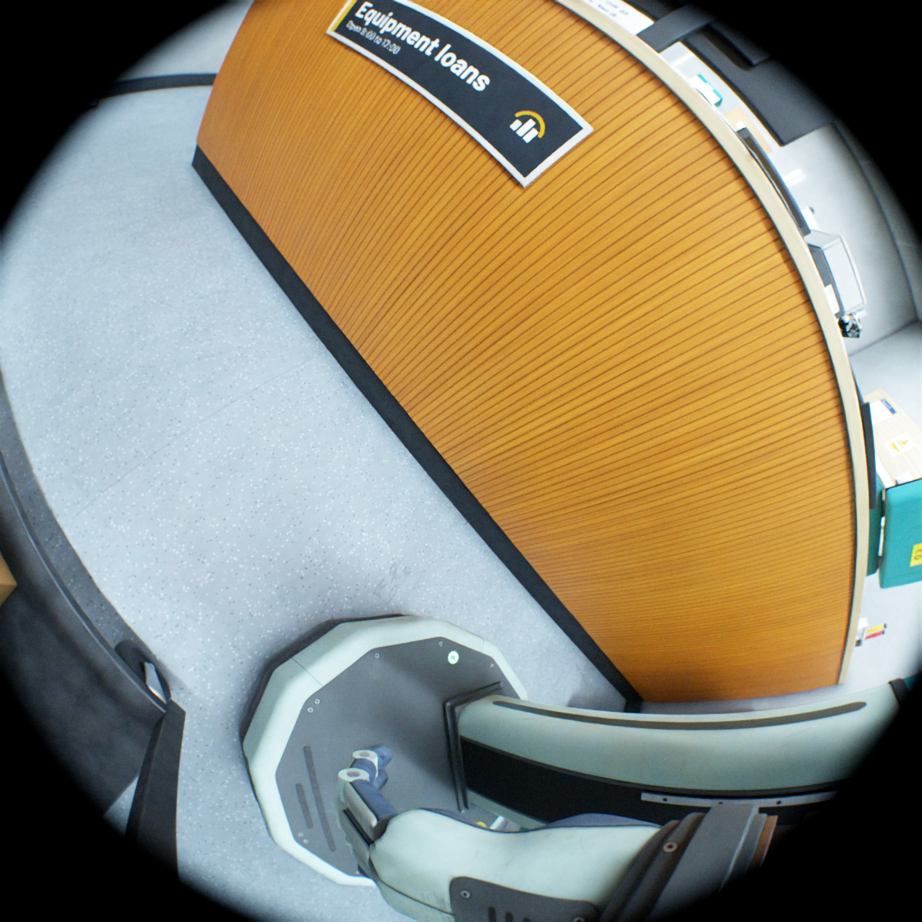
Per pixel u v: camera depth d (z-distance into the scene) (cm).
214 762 36.1
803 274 26.9
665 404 49.7
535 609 99.5
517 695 55.1
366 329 72.6
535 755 32.6
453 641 51.6
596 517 69.9
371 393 84.9
